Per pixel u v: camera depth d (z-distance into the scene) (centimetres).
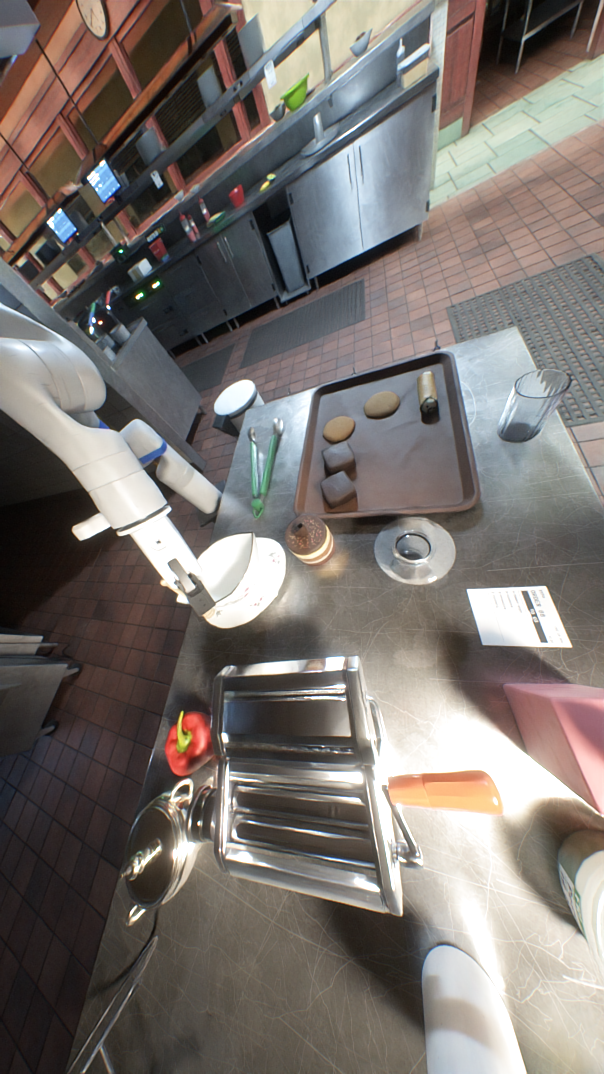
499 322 171.1
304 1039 26.6
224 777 29.2
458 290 202.8
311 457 62.5
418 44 207.0
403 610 40.3
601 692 23.2
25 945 121.3
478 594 37.2
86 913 116.9
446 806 18.6
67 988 107.7
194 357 373.1
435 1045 19.7
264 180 266.4
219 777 29.4
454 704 33.2
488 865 26.7
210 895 34.6
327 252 270.9
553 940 23.5
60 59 314.6
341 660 29.9
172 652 161.0
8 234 476.2
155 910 36.3
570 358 140.4
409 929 26.9
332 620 44.0
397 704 35.5
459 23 274.4
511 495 41.3
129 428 57.2
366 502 51.0
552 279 168.9
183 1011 30.9
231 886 34.1
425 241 255.5
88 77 327.2
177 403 237.6
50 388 24.3
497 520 40.5
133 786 133.8
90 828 133.3
